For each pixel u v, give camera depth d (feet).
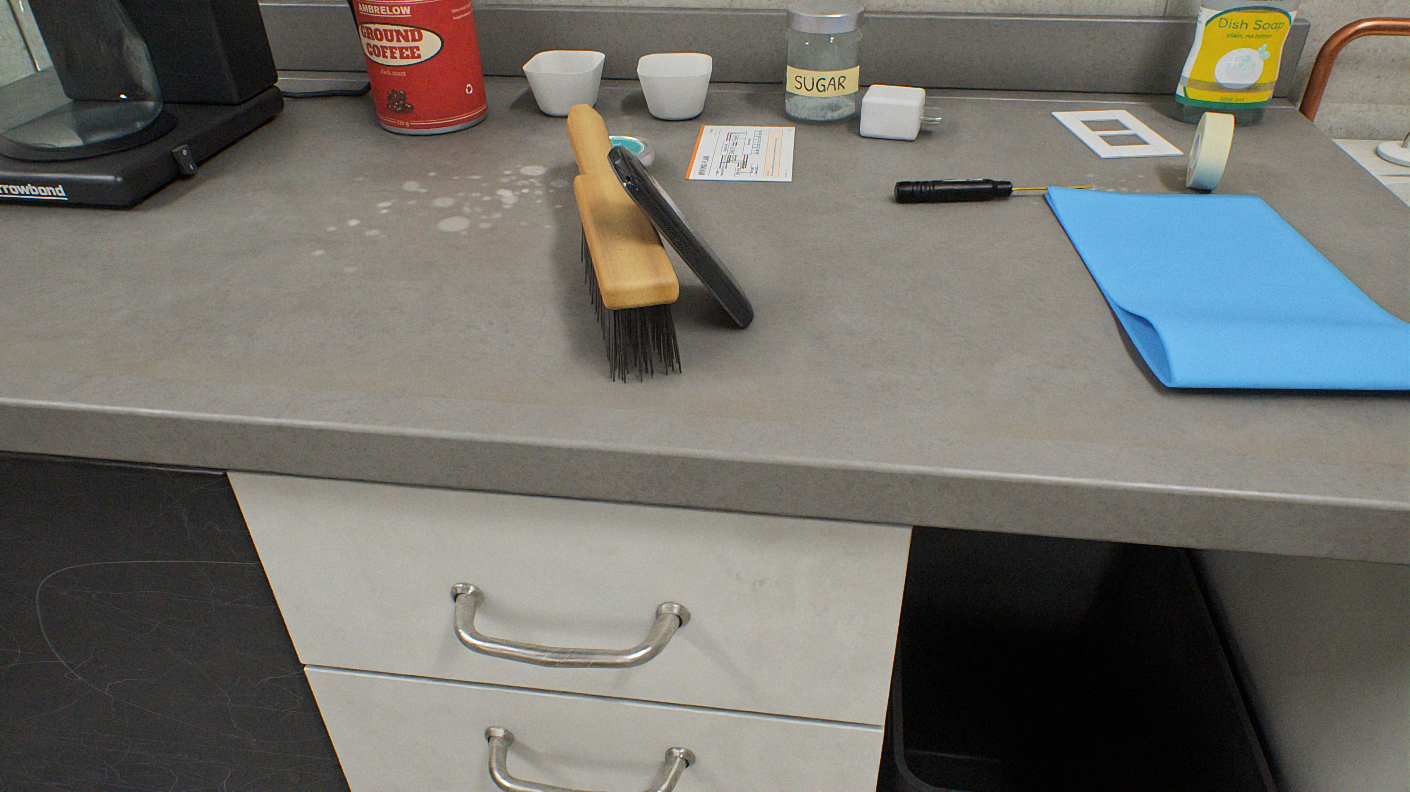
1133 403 1.637
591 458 1.576
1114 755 3.599
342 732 2.259
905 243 2.172
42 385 1.727
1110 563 3.707
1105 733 3.721
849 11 2.703
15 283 2.062
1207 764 2.826
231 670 2.335
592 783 2.236
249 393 1.697
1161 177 2.480
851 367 1.743
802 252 2.140
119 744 2.602
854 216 2.299
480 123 2.905
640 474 1.581
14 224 2.322
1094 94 3.068
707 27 3.124
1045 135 2.755
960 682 4.176
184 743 2.554
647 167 2.509
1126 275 2.012
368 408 1.653
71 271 2.107
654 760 2.151
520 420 1.618
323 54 3.355
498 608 1.930
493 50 3.264
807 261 2.102
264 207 2.390
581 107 2.368
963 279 2.023
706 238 2.207
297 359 1.790
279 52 3.373
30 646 2.395
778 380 1.710
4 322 1.921
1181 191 2.402
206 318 1.924
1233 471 1.482
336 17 3.274
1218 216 2.254
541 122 2.906
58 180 2.341
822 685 1.928
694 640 1.904
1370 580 2.246
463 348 1.815
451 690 2.107
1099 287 1.986
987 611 3.936
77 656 2.392
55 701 2.524
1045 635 3.962
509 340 1.838
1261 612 2.783
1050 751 4.305
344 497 1.810
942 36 3.041
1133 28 2.951
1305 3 2.908
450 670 2.067
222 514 2.020
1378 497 1.427
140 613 2.255
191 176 2.571
